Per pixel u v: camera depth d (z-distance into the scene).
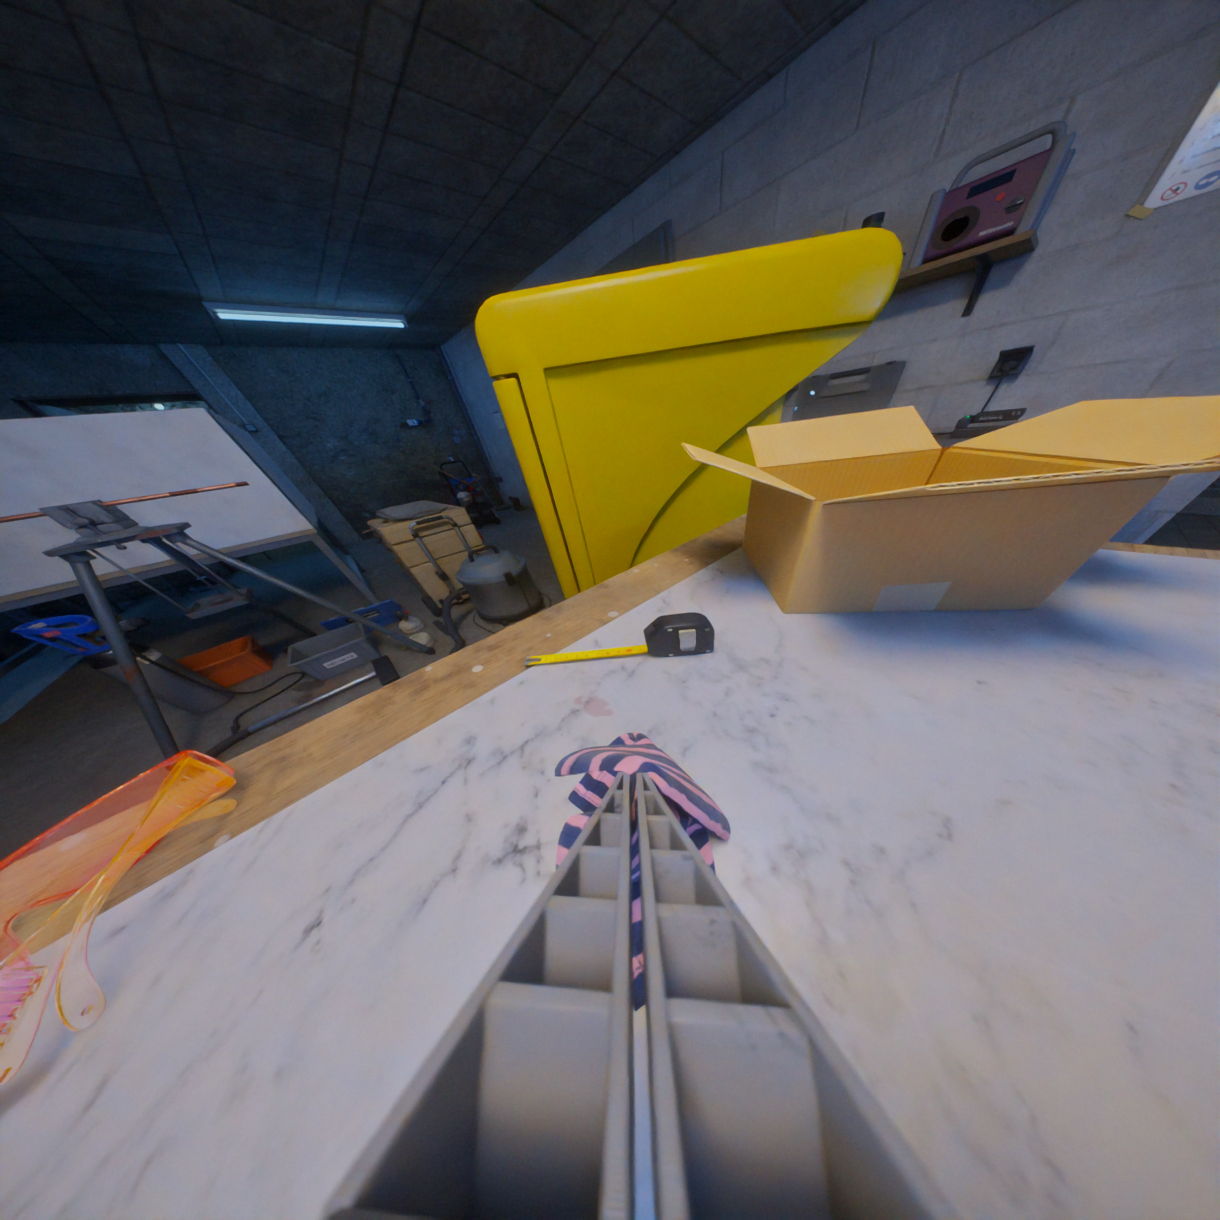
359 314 2.433
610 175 1.466
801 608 0.316
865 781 0.177
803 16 0.964
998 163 0.961
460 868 0.165
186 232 1.436
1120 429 0.252
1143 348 0.978
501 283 2.314
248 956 0.145
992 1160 0.088
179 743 1.196
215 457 1.320
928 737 0.194
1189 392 0.971
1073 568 0.250
